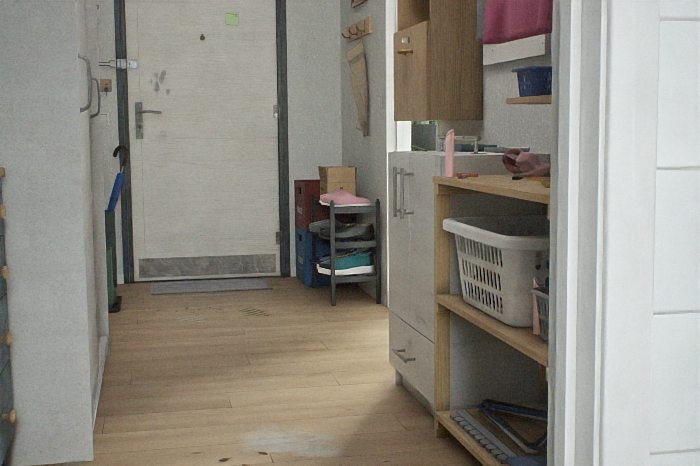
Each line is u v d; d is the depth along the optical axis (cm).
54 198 270.0
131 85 589.7
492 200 297.9
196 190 604.2
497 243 237.2
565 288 103.5
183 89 596.2
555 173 108.0
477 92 357.8
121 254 598.9
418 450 285.8
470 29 354.8
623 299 98.3
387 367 384.6
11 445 274.5
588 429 101.8
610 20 95.4
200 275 610.2
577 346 103.8
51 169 269.0
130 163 594.3
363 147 558.4
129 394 349.2
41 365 273.9
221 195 607.8
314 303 525.9
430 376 305.3
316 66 611.6
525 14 224.7
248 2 598.9
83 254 273.2
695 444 103.1
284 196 614.8
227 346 424.5
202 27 594.7
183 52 593.9
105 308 406.5
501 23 241.9
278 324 470.8
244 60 602.0
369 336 441.8
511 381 305.4
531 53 307.9
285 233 617.4
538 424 280.2
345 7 595.2
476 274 264.5
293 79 609.5
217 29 596.7
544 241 233.0
